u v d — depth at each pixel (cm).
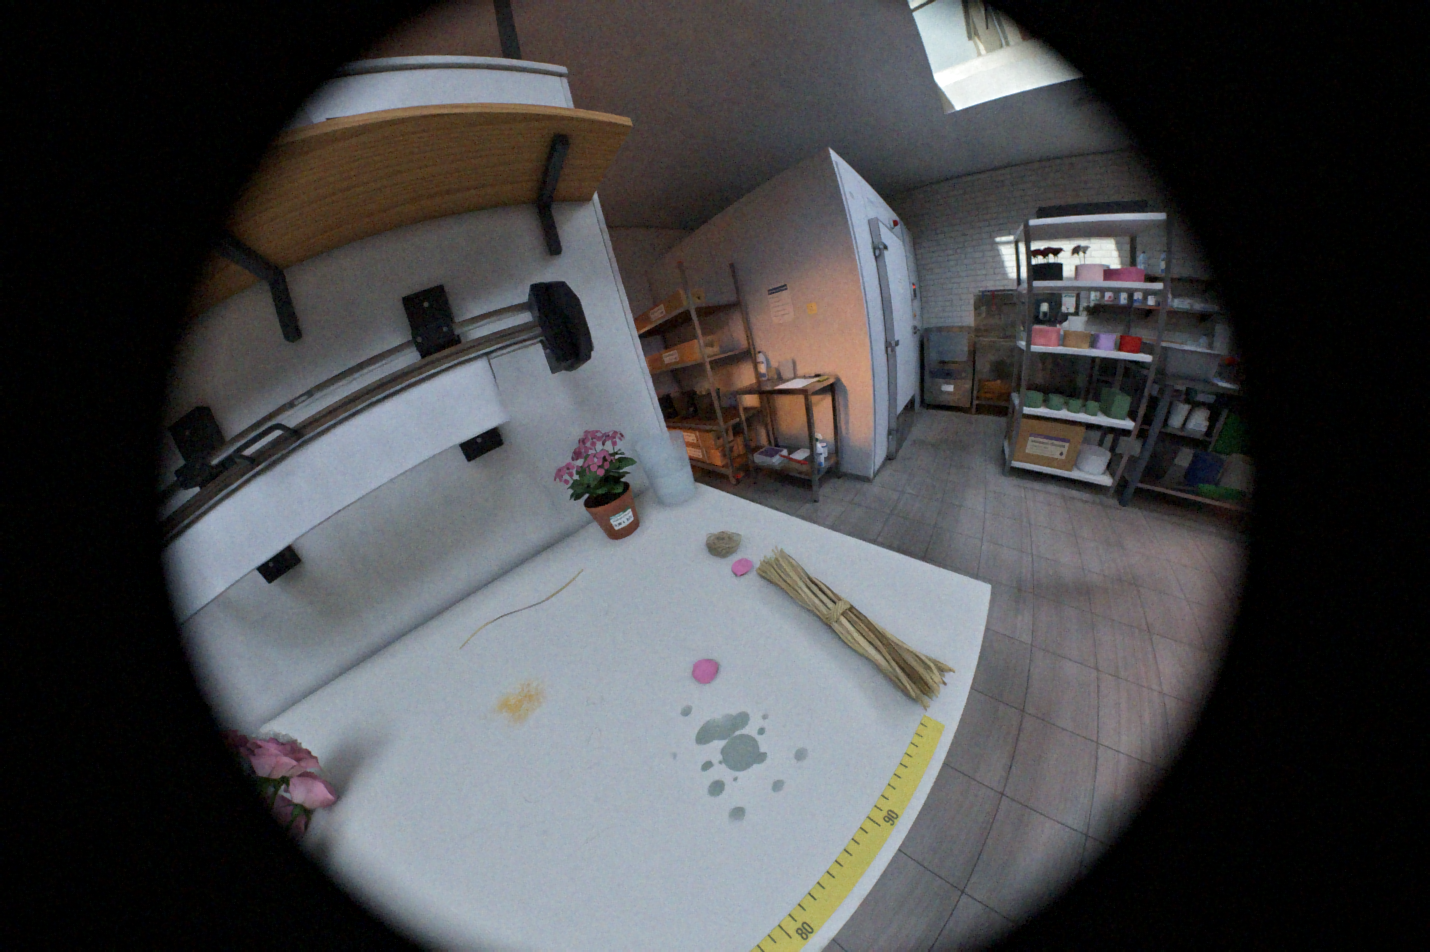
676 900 7.1
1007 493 129.3
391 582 33.9
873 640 21.0
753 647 26.9
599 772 16.7
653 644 30.0
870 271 137.7
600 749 18.8
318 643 21.7
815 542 38.9
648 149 124.0
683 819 12.7
